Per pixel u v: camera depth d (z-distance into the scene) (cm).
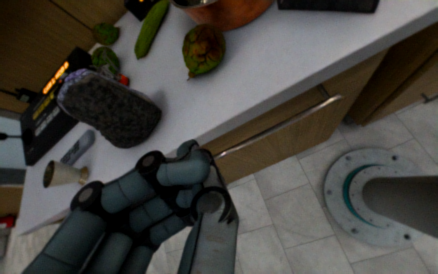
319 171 93.6
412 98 58.8
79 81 19.9
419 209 35.2
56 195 43.9
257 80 24.3
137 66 40.7
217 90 27.1
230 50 28.2
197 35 22.9
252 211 104.4
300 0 24.5
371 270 70.9
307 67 21.4
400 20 17.6
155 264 124.6
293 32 23.7
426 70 35.5
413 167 71.0
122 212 7.4
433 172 70.0
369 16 19.3
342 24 20.7
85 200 5.9
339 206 80.9
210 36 23.0
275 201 100.0
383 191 53.1
